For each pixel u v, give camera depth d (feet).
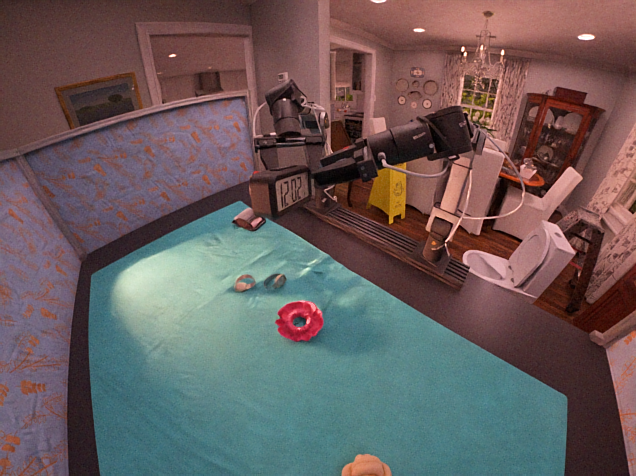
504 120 8.684
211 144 3.541
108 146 2.243
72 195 2.063
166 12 3.487
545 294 4.451
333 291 2.040
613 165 4.130
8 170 1.194
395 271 2.245
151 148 2.767
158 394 1.146
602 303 2.676
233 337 1.631
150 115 2.529
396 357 1.472
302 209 3.343
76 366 1.151
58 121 2.910
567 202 7.972
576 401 0.867
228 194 3.943
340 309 1.880
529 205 5.817
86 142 1.980
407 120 13.322
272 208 1.056
